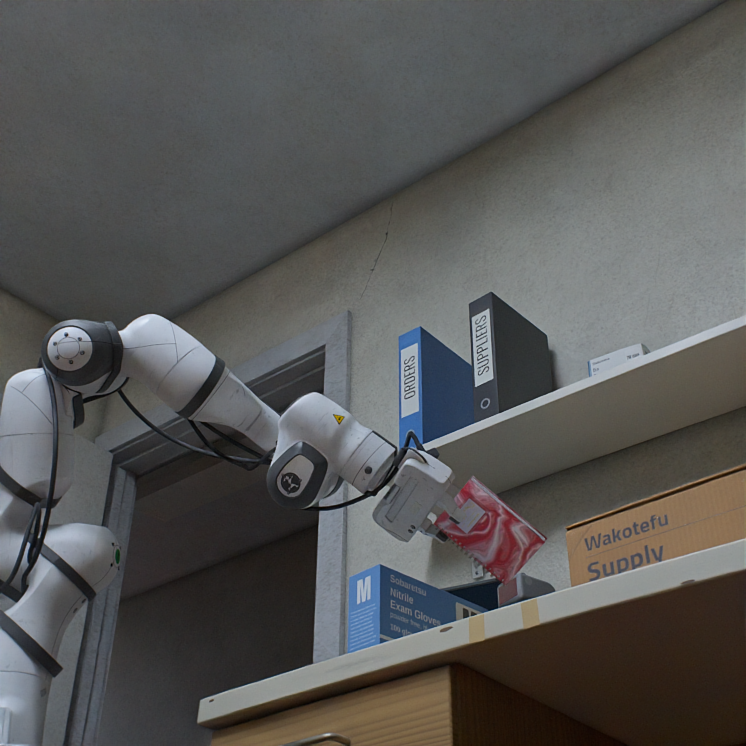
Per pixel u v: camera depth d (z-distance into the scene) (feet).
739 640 4.700
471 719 4.885
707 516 5.090
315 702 5.319
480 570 7.468
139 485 14.158
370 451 5.730
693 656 4.858
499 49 8.708
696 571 4.274
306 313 10.070
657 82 8.469
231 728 5.603
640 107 8.468
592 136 8.664
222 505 14.875
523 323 7.728
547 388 7.638
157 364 5.867
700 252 7.498
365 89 9.027
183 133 9.432
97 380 5.863
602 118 8.681
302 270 10.408
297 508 5.836
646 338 7.465
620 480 7.100
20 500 5.801
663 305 7.497
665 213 7.844
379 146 9.527
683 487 5.241
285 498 5.795
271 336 10.264
